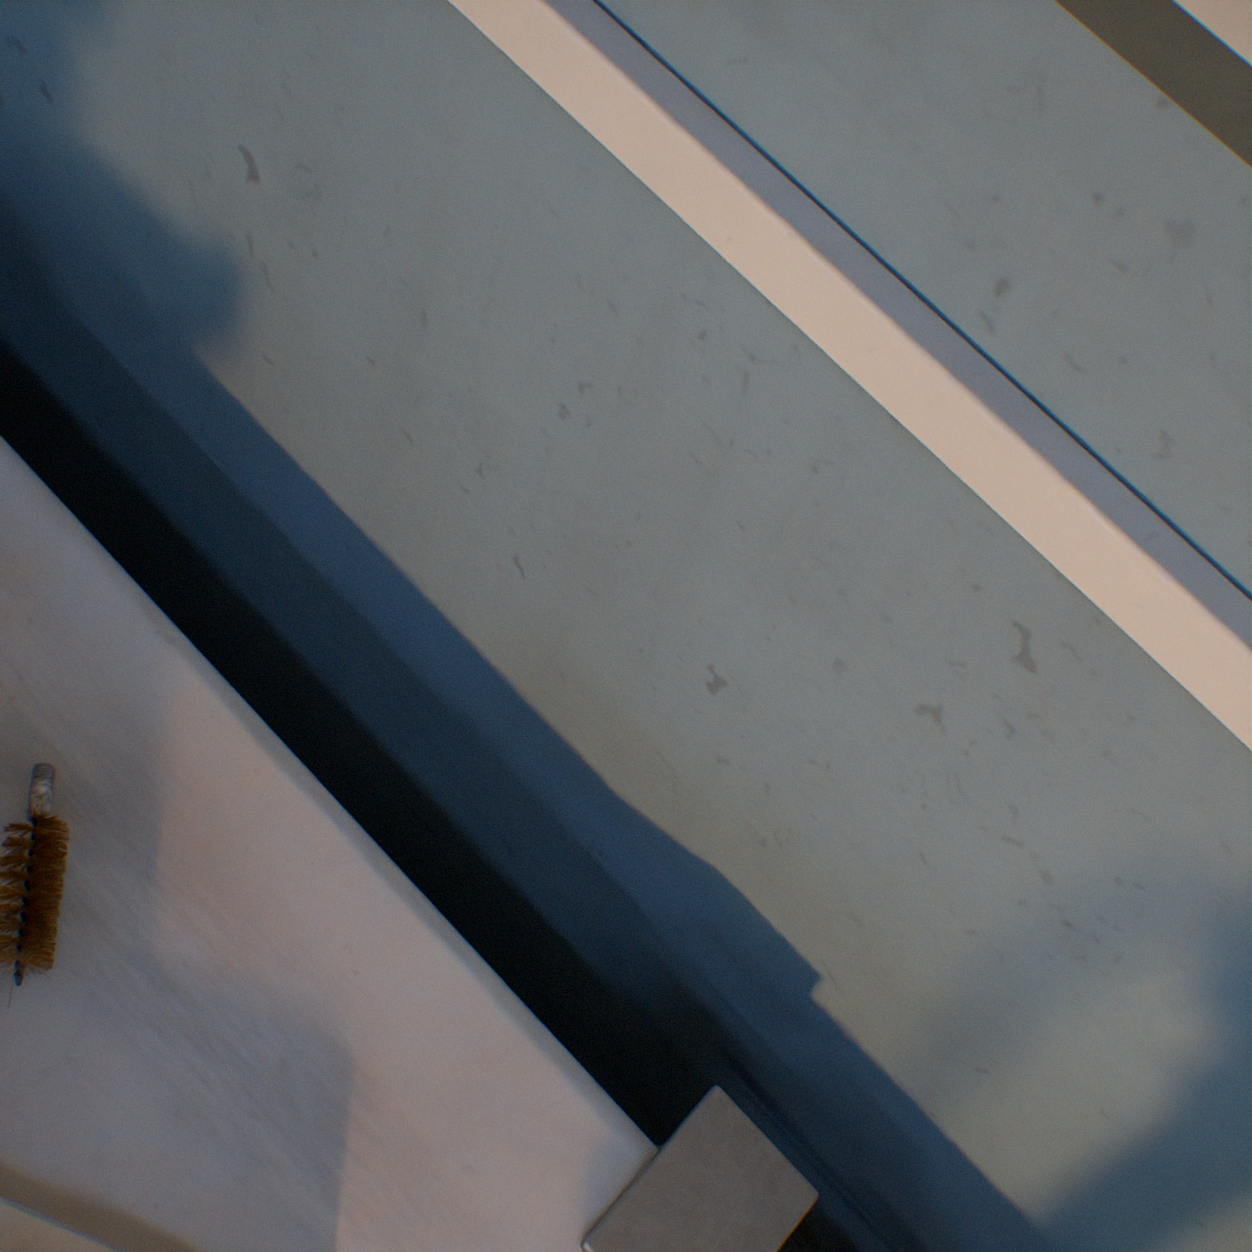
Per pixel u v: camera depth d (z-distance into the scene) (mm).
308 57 620
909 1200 740
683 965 768
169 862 642
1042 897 584
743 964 734
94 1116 592
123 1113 595
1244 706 464
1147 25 404
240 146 677
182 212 730
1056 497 471
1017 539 511
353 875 658
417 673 796
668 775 699
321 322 701
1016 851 581
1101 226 439
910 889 630
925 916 632
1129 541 464
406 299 654
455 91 577
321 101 628
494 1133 624
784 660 612
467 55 564
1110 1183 639
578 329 596
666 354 573
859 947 670
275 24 623
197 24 655
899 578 552
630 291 569
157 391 827
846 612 577
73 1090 594
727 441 574
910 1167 726
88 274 814
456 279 628
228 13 639
